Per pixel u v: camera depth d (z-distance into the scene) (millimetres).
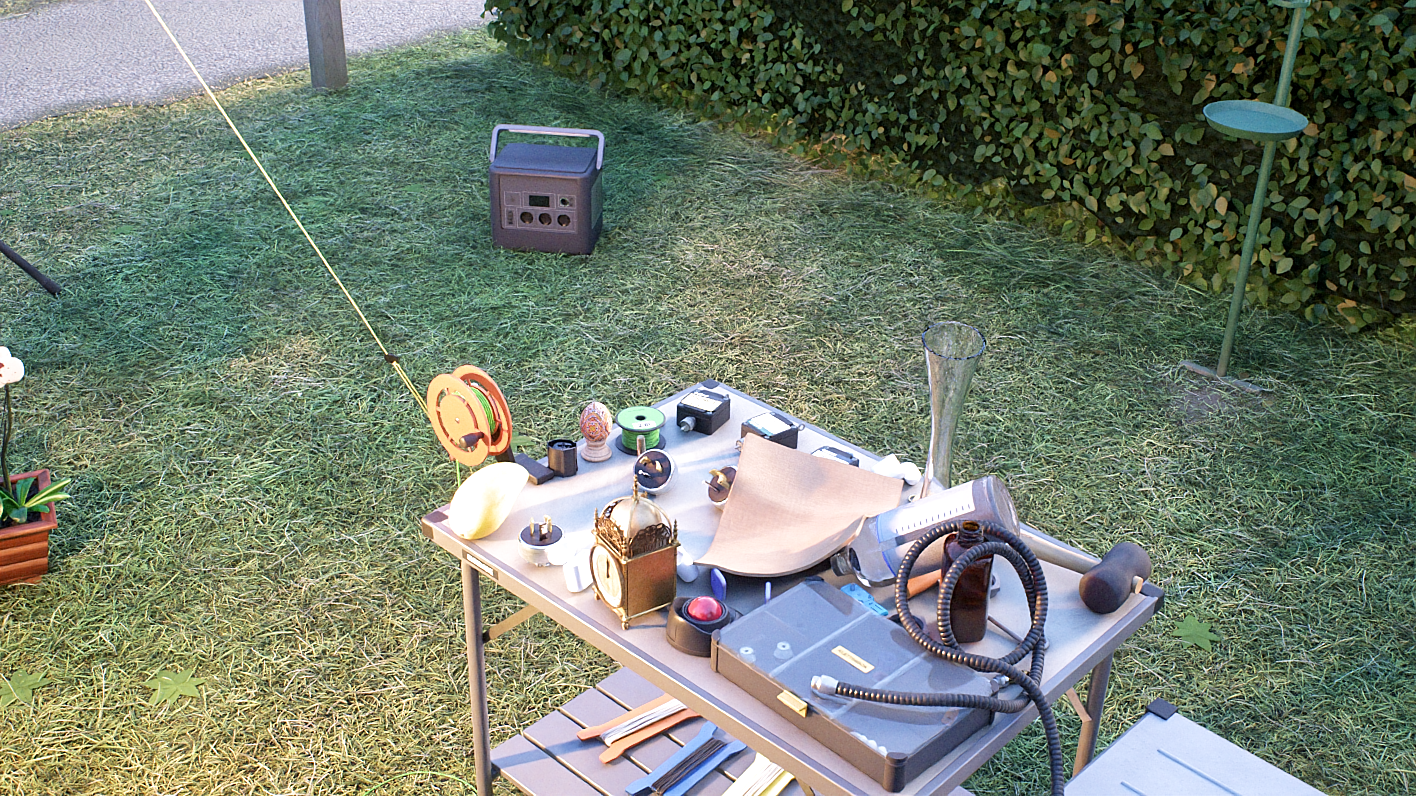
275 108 5469
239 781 2507
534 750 2157
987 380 3787
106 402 3578
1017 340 3986
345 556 3074
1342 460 3513
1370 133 3732
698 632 1675
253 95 5616
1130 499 3341
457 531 1857
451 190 4832
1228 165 4054
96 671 2741
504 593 2979
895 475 1990
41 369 3732
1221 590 3026
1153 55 4092
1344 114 3783
